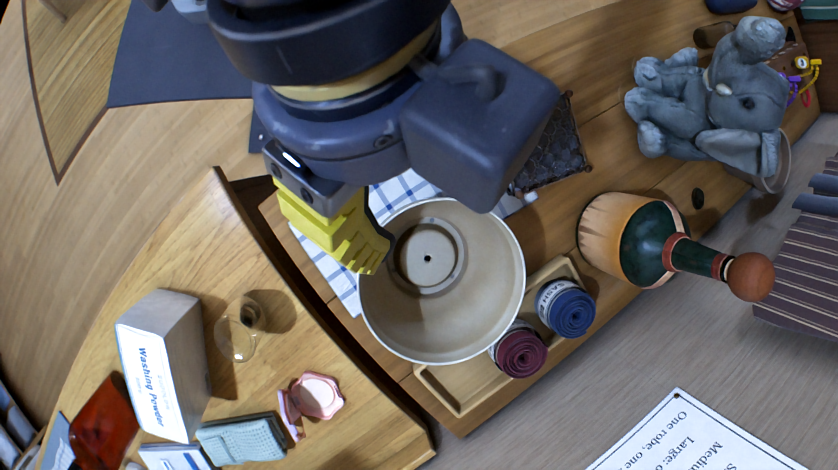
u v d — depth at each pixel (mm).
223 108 791
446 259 414
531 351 435
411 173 388
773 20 255
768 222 601
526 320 495
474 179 62
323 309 473
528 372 439
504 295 393
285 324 380
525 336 430
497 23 1218
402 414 486
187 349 257
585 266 532
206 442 287
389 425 478
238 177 878
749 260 319
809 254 386
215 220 309
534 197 469
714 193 640
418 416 555
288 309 380
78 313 441
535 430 466
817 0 587
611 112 500
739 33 284
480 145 58
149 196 667
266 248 366
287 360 386
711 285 549
